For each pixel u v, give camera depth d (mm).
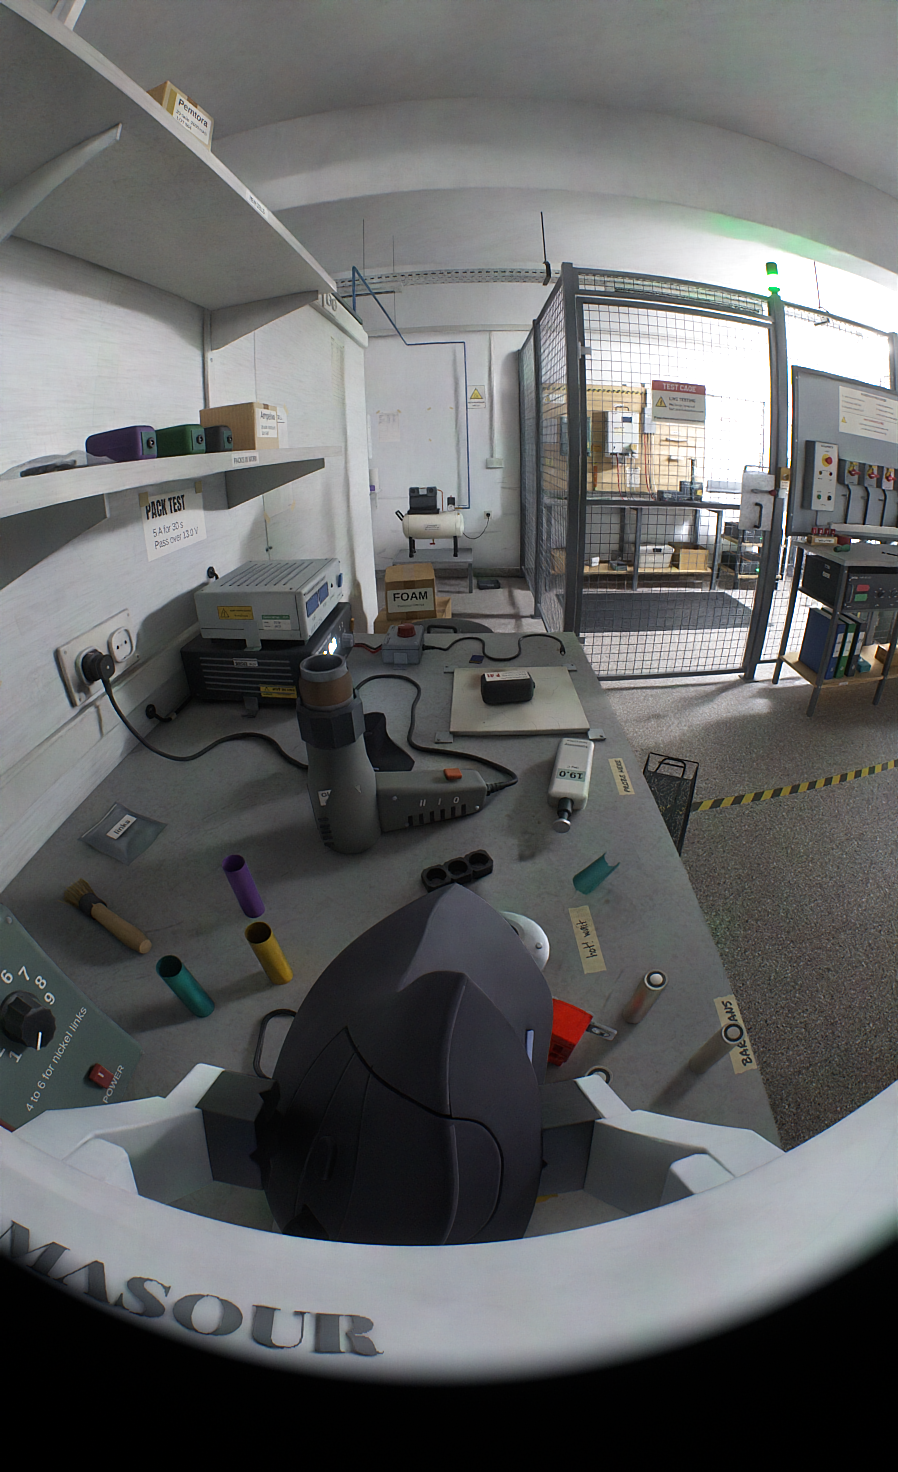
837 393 1864
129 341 592
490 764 580
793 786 1533
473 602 3993
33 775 383
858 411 1873
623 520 4418
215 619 696
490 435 4327
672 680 2526
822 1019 617
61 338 447
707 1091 169
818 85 760
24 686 404
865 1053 455
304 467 896
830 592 1915
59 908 310
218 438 569
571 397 2053
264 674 701
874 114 738
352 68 1192
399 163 1597
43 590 443
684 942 304
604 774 548
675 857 403
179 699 738
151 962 285
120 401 597
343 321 1736
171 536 726
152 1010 239
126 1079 162
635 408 4069
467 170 1596
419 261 3781
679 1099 170
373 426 4368
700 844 1366
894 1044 427
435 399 4256
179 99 305
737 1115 141
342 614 852
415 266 3859
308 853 441
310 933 344
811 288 3123
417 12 864
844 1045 512
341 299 1791
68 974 244
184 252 513
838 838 1204
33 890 320
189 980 238
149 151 264
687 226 1754
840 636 1882
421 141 1551
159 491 686
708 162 1445
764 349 3759
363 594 2326
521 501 4443
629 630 3261
